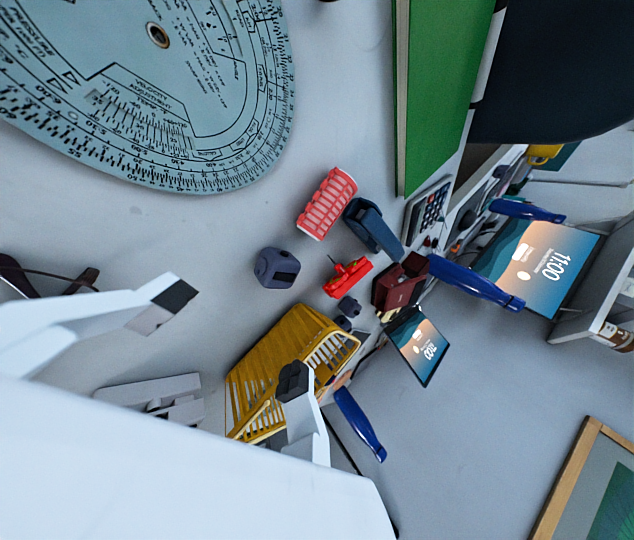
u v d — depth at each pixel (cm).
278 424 24.2
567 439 59.7
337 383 64.5
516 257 77.7
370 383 86.3
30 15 5.9
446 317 92.6
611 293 61.9
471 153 91.6
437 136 23.1
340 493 6.7
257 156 12.1
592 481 53.5
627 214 89.2
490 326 84.5
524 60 27.9
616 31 21.9
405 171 22.6
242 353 22.6
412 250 45.4
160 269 12.3
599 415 60.5
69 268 9.6
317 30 11.2
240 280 16.9
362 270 22.2
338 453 75.4
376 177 22.0
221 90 9.5
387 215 28.4
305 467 6.2
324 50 12.0
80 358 11.9
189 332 16.2
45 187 7.9
